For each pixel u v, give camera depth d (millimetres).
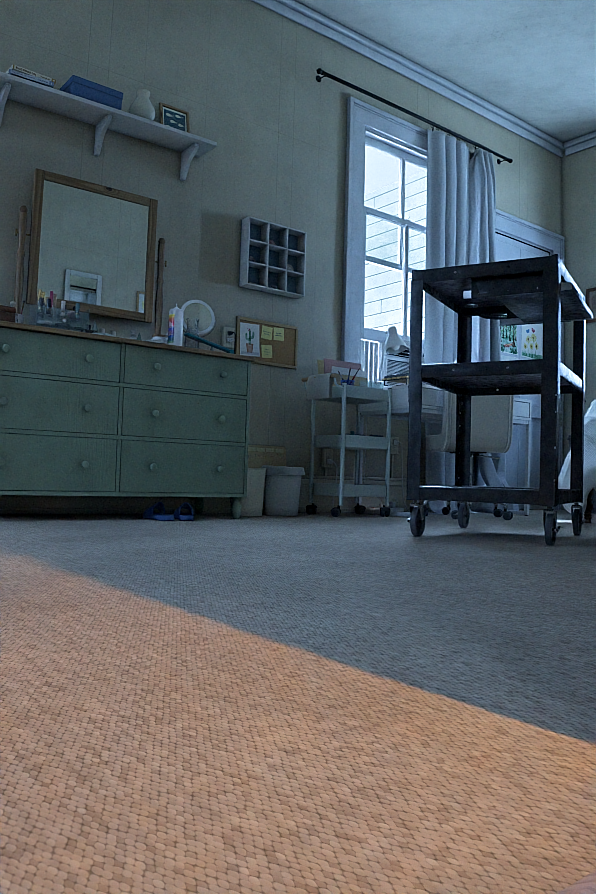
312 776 546
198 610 1200
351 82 4764
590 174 6039
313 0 4421
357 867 415
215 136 4117
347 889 392
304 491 4459
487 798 513
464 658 926
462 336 3451
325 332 4596
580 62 4968
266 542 2438
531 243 5965
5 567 1618
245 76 4247
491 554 2248
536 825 471
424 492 2813
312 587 1487
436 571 1800
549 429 2587
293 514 4055
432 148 5127
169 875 400
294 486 4047
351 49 4770
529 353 5915
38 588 1356
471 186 5409
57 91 3353
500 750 607
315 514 4285
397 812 488
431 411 4262
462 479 3416
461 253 5235
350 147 4704
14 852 416
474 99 5478
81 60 3630
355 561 1967
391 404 4366
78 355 3131
